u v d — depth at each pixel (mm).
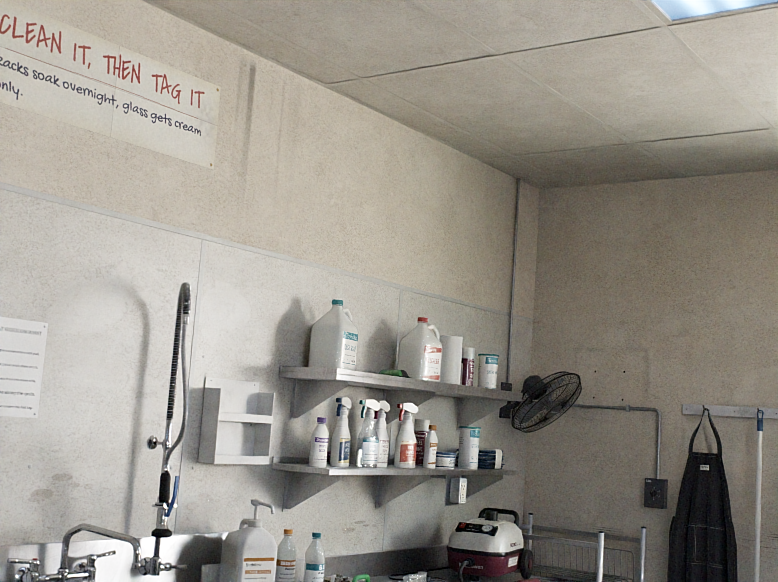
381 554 4362
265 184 3870
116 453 3275
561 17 3312
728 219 5027
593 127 4465
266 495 3833
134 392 3339
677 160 4899
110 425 3259
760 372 4833
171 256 3479
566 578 4971
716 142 4565
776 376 4789
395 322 4523
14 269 2991
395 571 4441
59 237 3118
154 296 3416
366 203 4377
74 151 3174
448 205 4901
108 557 3210
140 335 3364
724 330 4959
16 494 2981
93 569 3087
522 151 4931
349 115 4294
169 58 3496
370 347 4372
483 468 4691
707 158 4829
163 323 3445
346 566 4168
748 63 3595
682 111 4168
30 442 3022
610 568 5113
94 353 3214
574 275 5461
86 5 3222
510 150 4928
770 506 4720
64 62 3149
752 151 4664
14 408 2978
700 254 5082
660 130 4443
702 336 5017
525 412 5129
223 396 3655
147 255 3395
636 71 3750
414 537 4608
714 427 4859
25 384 3009
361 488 4302
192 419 3541
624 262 5308
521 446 5423
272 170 3903
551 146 4809
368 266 4379
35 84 3064
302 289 4023
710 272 5040
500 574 4355
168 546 3408
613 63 3685
